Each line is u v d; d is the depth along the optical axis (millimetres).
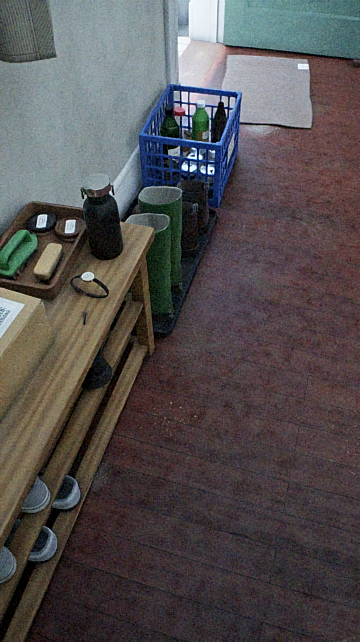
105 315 1040
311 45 2763
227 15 2757
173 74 2128
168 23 1926
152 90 1973
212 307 1655
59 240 1173
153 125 2046
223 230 1888
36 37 887
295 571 1152
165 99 2016
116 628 1085
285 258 1790
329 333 1580
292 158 2173
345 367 1500
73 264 1126
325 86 2578
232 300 1672
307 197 2004
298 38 2753
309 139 2265
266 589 1129
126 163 1875
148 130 1896
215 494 1270
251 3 2685
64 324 1027
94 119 1544
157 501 1261
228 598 1119
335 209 1955
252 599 1117
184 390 1461
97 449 1288
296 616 1093
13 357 872
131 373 1430
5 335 860
